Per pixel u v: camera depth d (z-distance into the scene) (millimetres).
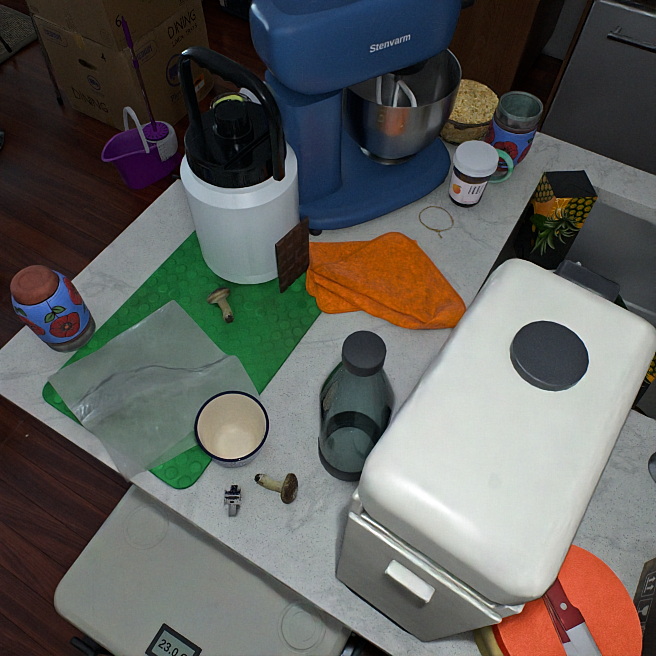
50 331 783
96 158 2357
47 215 2188
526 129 959
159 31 2153
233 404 729
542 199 1036
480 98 1032
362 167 1007
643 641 609
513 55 2241
